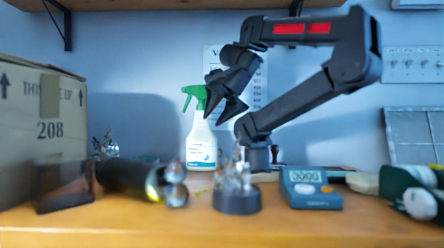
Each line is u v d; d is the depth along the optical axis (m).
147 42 0.741
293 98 0.444
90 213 0.345
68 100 0.502
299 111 0.447
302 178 0.414
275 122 0.482
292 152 0.728
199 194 0.434
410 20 0.709
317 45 0.439
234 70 0.537
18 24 0.756
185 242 0.289
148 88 0.742
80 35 0.749
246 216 0.336
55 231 0.295
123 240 0.292
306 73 0.723
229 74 0.559
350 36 0.350
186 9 0.720
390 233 0.286
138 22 0.741
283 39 0.463
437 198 0.308
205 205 0.378
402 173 0.368
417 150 0.677
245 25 0.529
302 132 0.726
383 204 0.385
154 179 0.391
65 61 0.752
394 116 0.703
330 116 0.722
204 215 0.339
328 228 0.299
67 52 0.751
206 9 0.732
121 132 0.748
